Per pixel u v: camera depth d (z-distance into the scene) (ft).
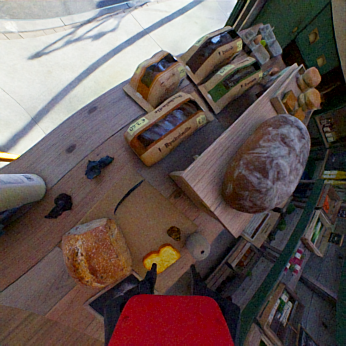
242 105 1.596
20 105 2.612
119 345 0.187
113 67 3.438
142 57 3.748
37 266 0.811
